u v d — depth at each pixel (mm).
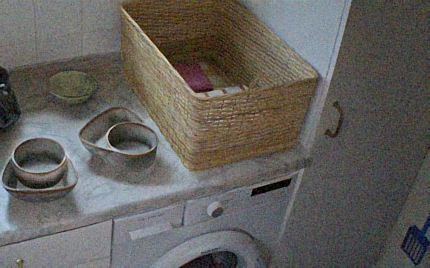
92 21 1802
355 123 1601
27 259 1491
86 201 1457
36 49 1800
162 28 1841
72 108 1752
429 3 1396
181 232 1657
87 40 1840
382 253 2196
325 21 1412
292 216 1784
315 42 1473
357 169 1754
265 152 1598
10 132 1663
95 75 1890
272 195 1690
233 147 1517
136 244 1622
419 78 1580
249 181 1553
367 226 2017
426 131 1772
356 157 1710
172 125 1556
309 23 1479
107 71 1908
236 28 1803
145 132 1593
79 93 1779
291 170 1588
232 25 1819
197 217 1631
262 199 1685
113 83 1855
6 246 1435
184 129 1482
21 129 1674
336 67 1426
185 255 1662
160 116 1628
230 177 1526
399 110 1641
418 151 1830
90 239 1522
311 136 1583
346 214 1903
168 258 1670
